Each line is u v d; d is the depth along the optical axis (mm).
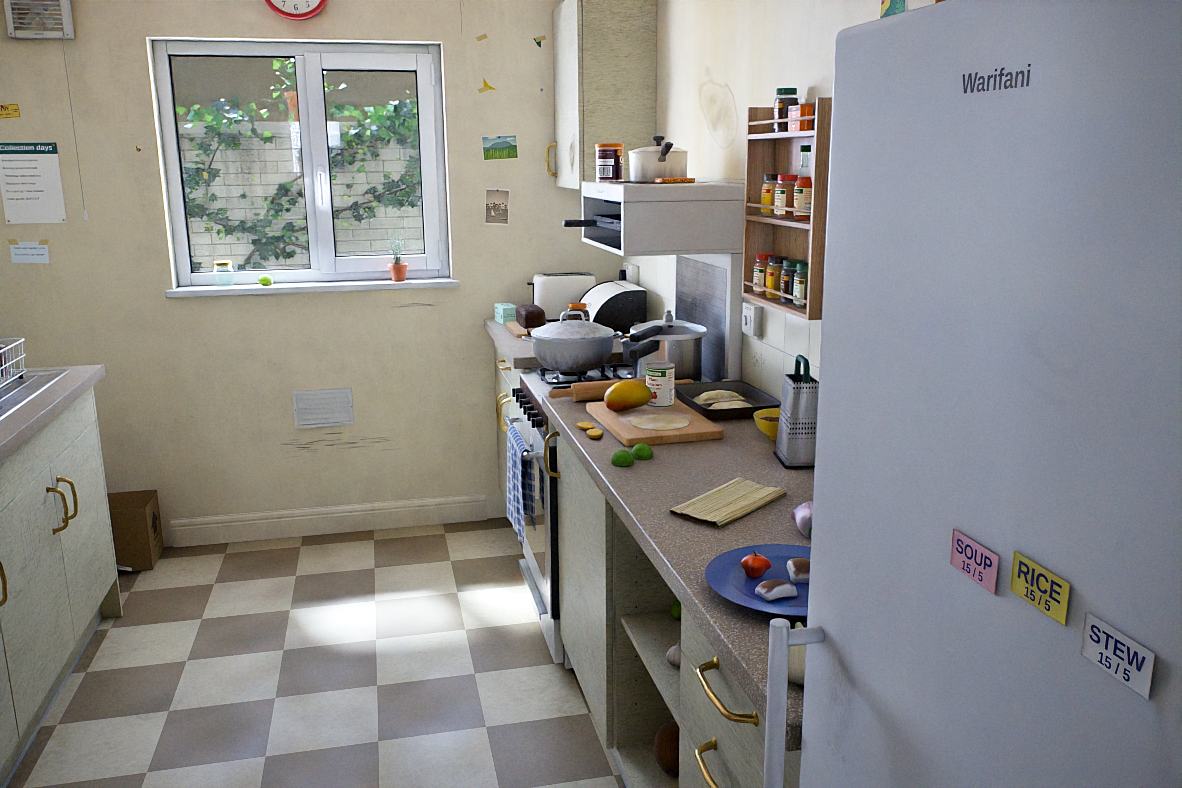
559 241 4124
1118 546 628
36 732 2726
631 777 2244
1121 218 608
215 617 3415
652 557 1704
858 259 940
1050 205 671
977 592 782
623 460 2121
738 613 1435
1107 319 625
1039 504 701
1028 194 693
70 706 2863
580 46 3492
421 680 2990
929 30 801
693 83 3192
